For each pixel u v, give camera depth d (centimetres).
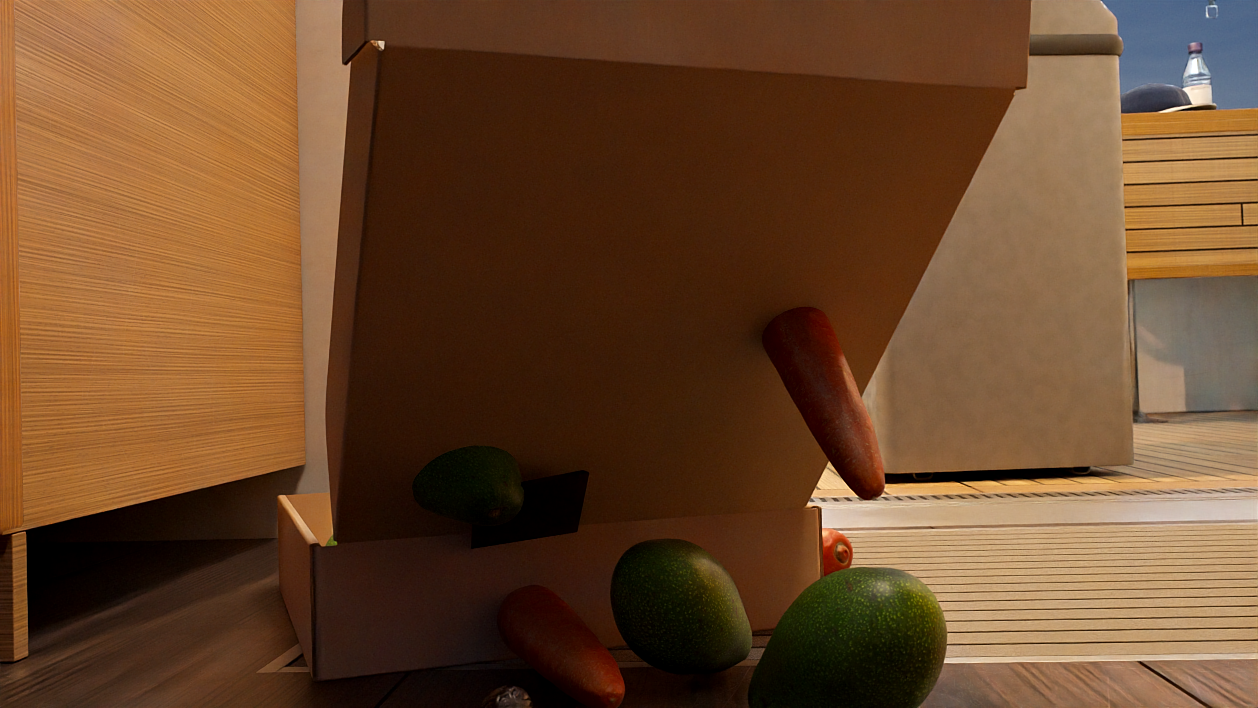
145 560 109.0
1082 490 145.5
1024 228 161.3
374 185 47.7
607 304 56.0
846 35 50.1
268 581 95.4
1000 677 59.8
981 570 91.0
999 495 143.6
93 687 63.0
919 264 60.0
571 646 55.9
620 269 54.6
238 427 104.2
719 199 53.2
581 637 56.8
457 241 50.9
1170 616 72.8
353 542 63.5
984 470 176.7
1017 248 161.2
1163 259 263.8
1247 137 263.2
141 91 87.5
